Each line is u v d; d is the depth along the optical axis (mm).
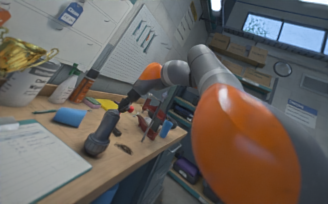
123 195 970
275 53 2885
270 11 3348
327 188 199
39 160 423
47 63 634
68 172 425
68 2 742
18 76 600
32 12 646
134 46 1279
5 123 479
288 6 3296
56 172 411
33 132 507
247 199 181
